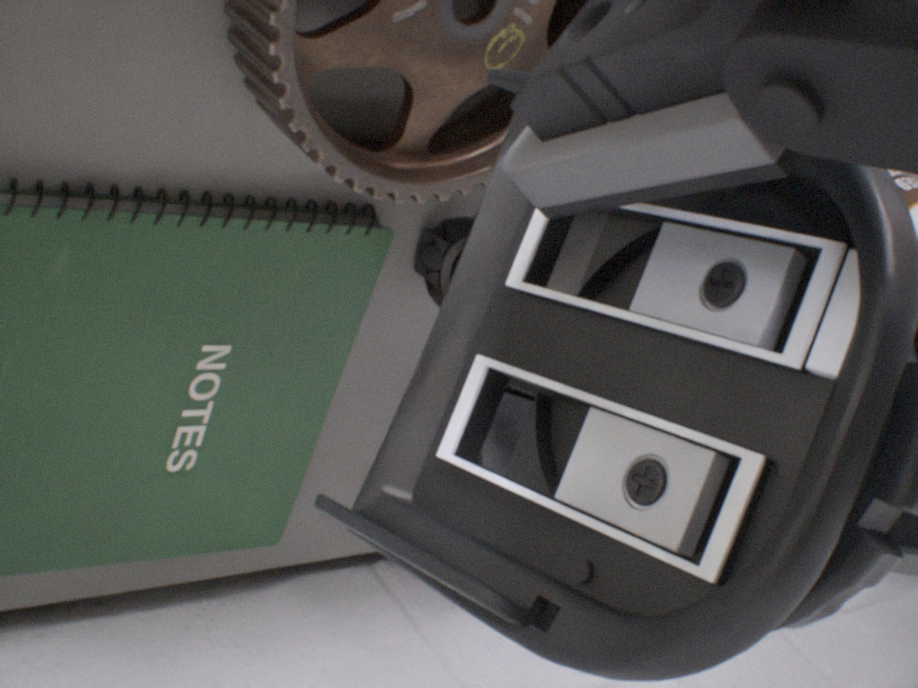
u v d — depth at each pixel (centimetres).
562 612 12.6
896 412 12.2
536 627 12.7
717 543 11.7
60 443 42.1
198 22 37.4
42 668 46.3
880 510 12.3
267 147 41.5
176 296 41.4
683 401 12.7
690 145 10.3
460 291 15.1
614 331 13.6
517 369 14.2
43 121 36.3
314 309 45.3
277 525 50.9
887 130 8.6
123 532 46.2
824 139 9.0
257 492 49.1
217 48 38.3
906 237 11.4
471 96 45.3
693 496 12.2
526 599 12.9
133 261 39.6
